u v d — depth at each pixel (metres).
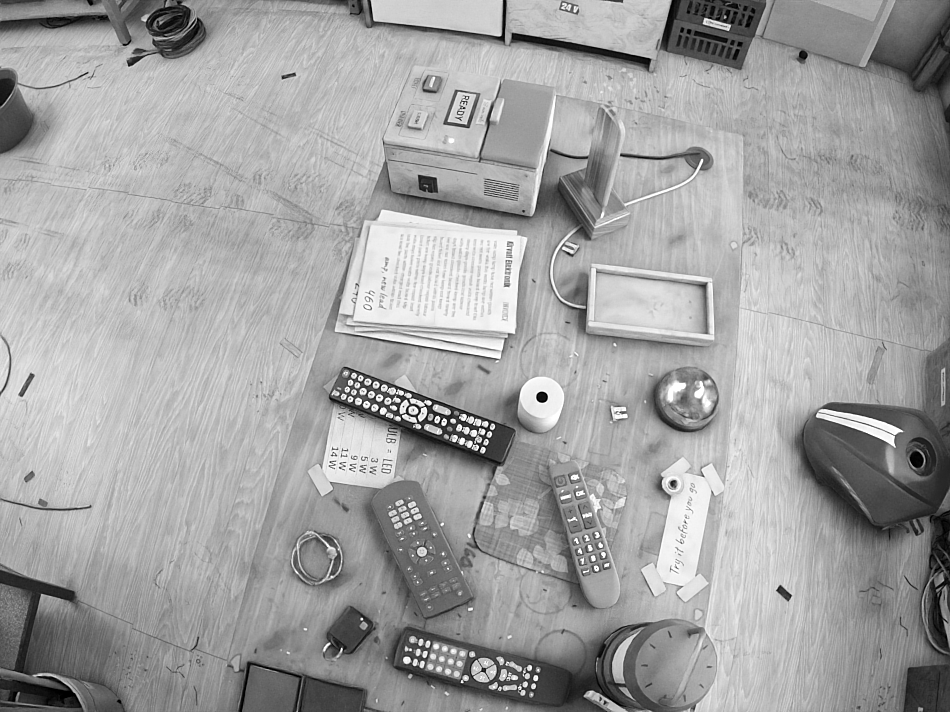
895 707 1.552
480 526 0.836
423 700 0.751
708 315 0.931
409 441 0.880
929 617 1.655
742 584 1.714
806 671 1.611
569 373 0.921
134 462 1.815
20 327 1.980
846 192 2.247
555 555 0.822
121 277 2.058
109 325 1.988
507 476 0.862
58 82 2.450
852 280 2.099
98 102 2.386
